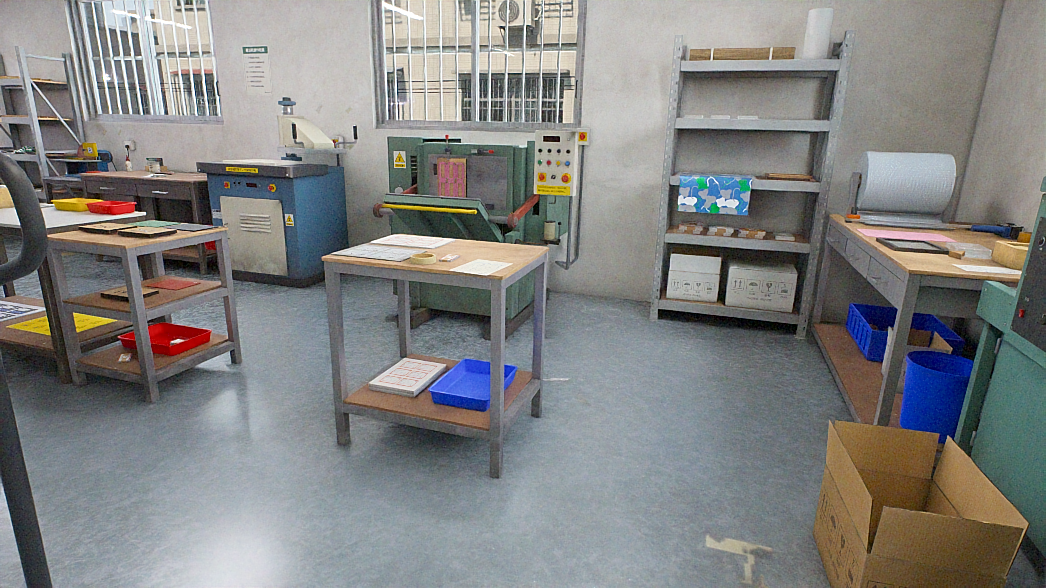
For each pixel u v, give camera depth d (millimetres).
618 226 4387
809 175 3597
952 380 2094
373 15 4634
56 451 2222
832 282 4011
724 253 4191
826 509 1746
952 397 2112
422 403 2258
